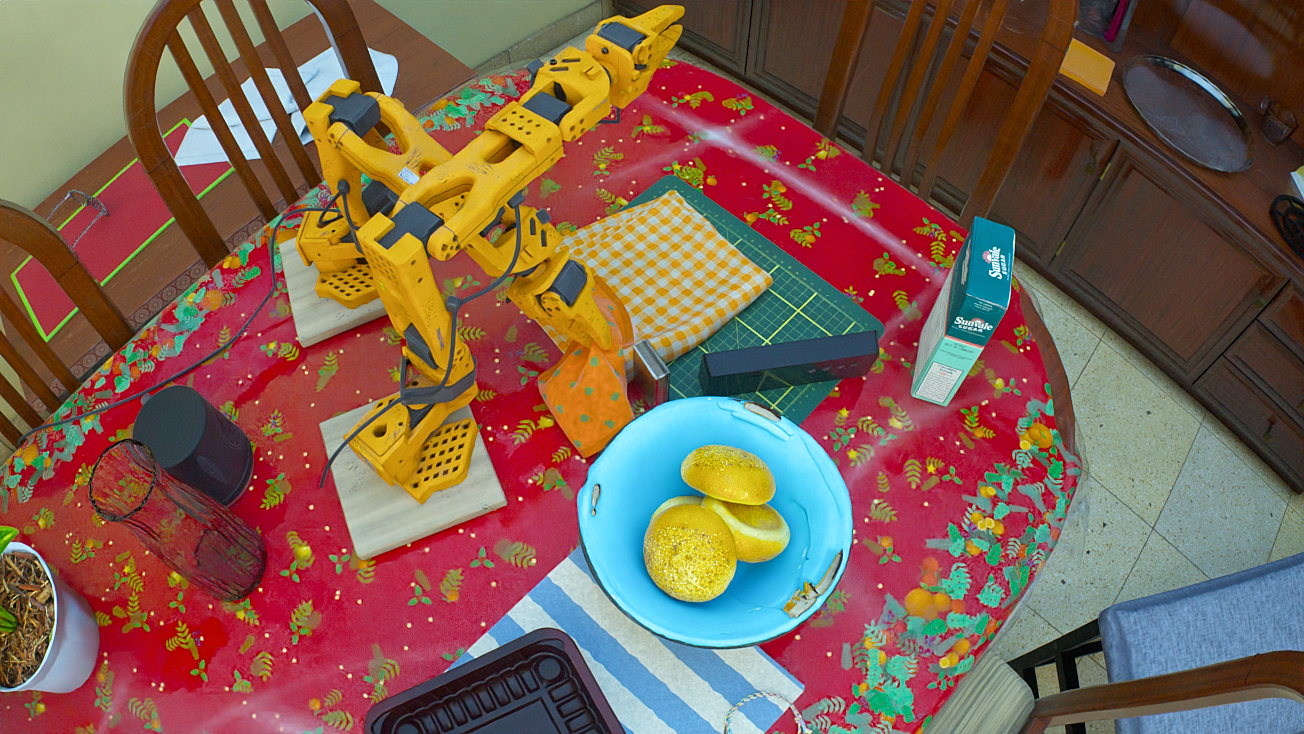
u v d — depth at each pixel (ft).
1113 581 4.676
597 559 1.979
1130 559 4.742
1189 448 5.124
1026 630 4.556
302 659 2.138
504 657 2.030
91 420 2.507
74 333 3.600
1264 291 4.096
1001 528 2.321
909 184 4.068
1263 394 4.549
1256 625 3.069
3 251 3.919
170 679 2.080
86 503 2.352
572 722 2.059
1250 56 4.230
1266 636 3.034
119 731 1.981
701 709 2.076
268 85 2.872
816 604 1.918
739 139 3.086
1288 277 3.864
